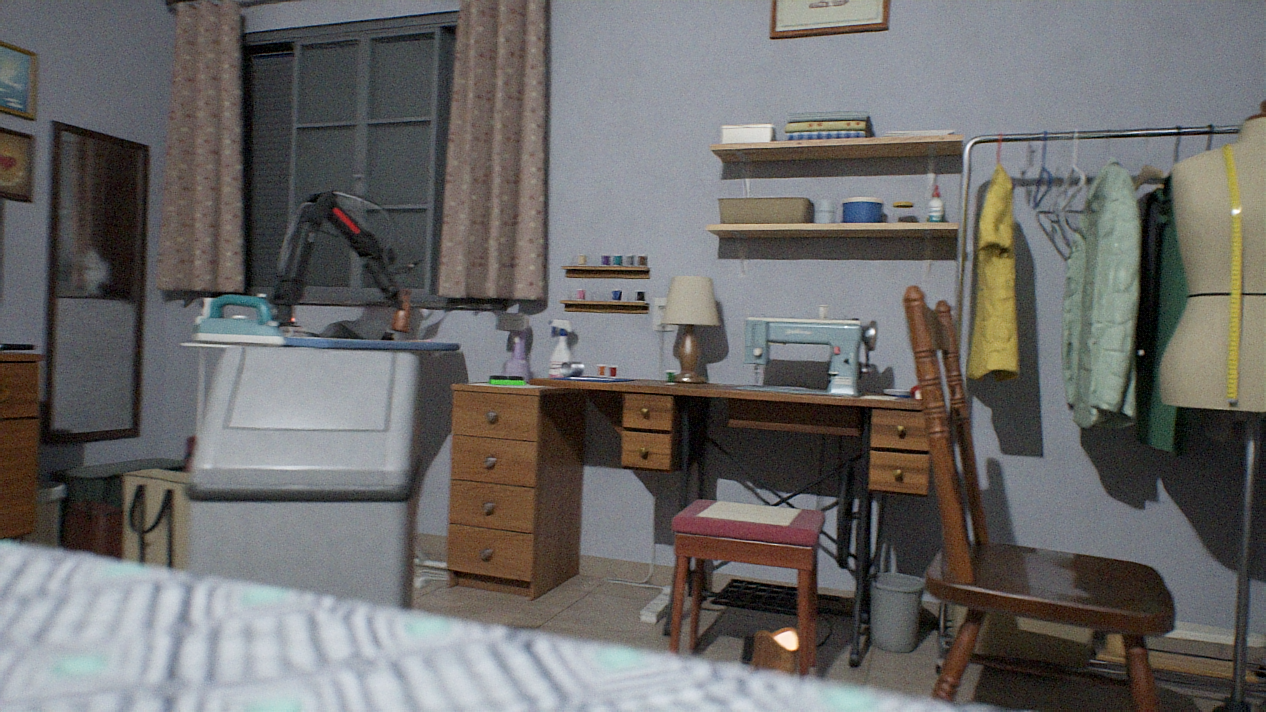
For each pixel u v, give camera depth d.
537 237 3.155
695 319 2.775
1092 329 2.305
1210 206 1.817
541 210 3.163
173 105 3.757
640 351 3.128
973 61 2.742
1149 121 2.575
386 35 3.532
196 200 3.626
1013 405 2.705
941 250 2.776
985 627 2.347
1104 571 1.747
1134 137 2.359
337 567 1.412
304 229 2.620
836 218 2.889
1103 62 2.617
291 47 3.799
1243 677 1.880
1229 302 1.823
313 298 3.649
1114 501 2.610
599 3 3.179
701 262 3.049
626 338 3.146
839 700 0.552
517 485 2.840
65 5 3.393
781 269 2.952
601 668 0.587
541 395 2.818
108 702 0.508
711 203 3.036
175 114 3.766
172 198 3.774
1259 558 2.484
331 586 1.411
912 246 2.806
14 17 3.211
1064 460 2.656
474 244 3.217
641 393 2.570
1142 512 2.585
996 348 2.264
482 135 3.236
